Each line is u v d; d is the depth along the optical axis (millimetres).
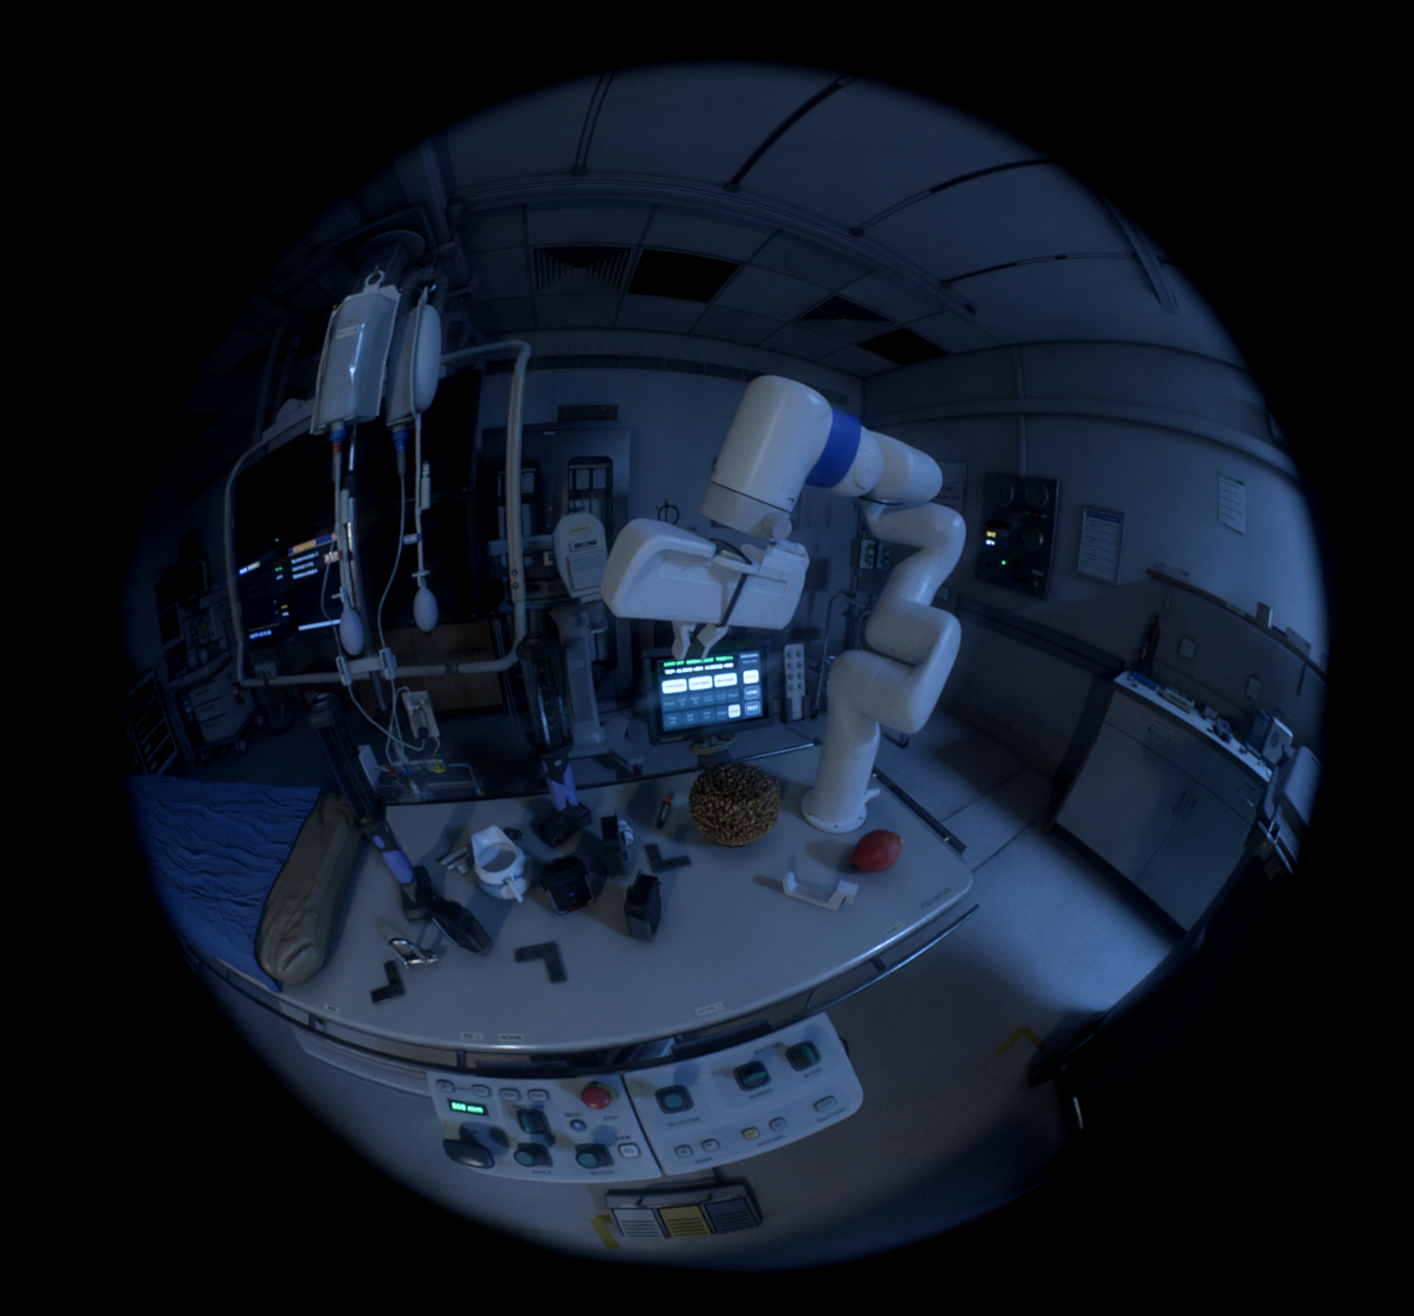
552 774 537
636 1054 396
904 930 421
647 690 779
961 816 1641
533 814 624
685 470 2759
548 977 342
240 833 234
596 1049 283
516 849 463
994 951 900
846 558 3578
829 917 458
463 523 860
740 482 270
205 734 891
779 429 247
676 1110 183
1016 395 1579
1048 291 678
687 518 2916
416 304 861
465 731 2217
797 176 530
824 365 2734
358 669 500
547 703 504
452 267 697
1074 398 1184
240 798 298
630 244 1069
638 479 2665
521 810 628
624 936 422
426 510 812
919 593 553
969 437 2077
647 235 1001
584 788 744
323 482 646
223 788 279
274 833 292
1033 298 812
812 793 671
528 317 1663
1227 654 601
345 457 649
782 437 250
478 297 1217
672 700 801
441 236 449
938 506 529
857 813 642
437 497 806
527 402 2125
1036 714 1955
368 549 790
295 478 586
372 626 873
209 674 879
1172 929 472
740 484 271
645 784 737
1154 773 835
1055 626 1774
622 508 2258
